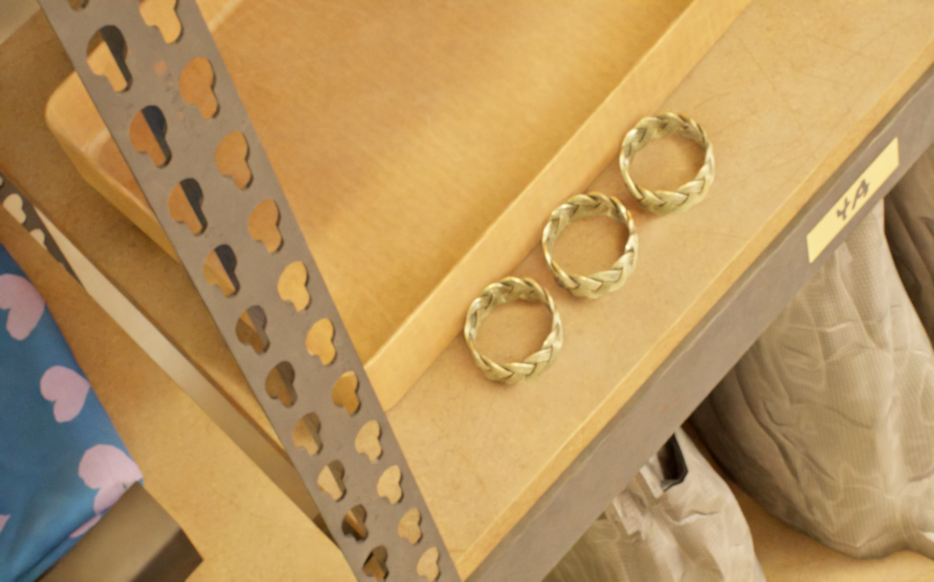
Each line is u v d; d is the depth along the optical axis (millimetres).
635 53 1111
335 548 1004
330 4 1177
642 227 1058
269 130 1141
